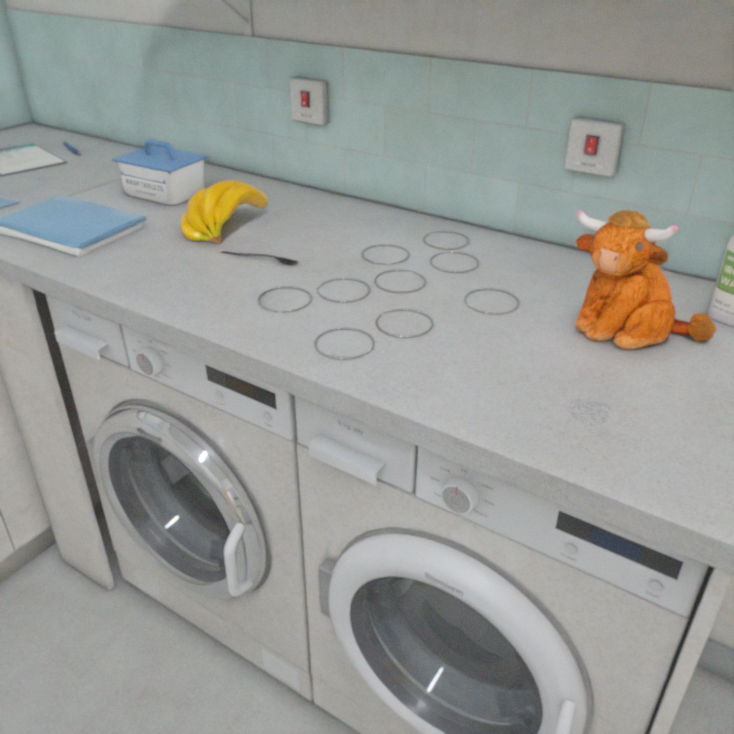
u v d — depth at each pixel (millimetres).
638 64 1137
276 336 1054
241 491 1267
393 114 1417
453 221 1440
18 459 1666
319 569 1211
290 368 981
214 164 1769
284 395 1091
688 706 1533
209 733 1482
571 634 982
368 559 1094
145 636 1679
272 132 1611
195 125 1736
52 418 1515
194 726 1495
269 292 1174
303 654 1443
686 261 1227
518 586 1010
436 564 1016
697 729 1490
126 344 1280
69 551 1817
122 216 1399
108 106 1882
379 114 1435
